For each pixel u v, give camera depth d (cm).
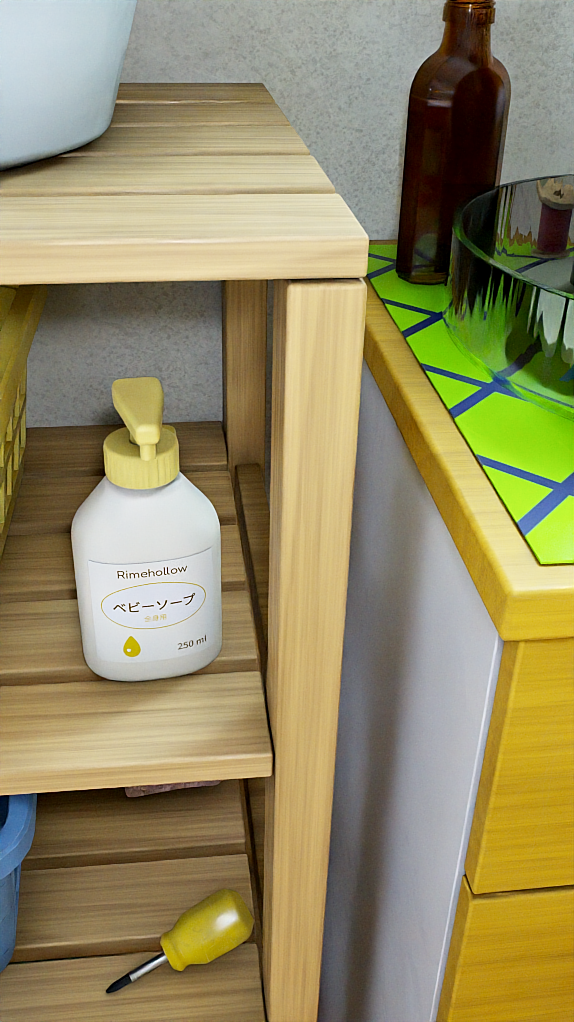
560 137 66.8
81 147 44.5
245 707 47.7
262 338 67.1
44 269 32.5
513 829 41.0
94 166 41.3
